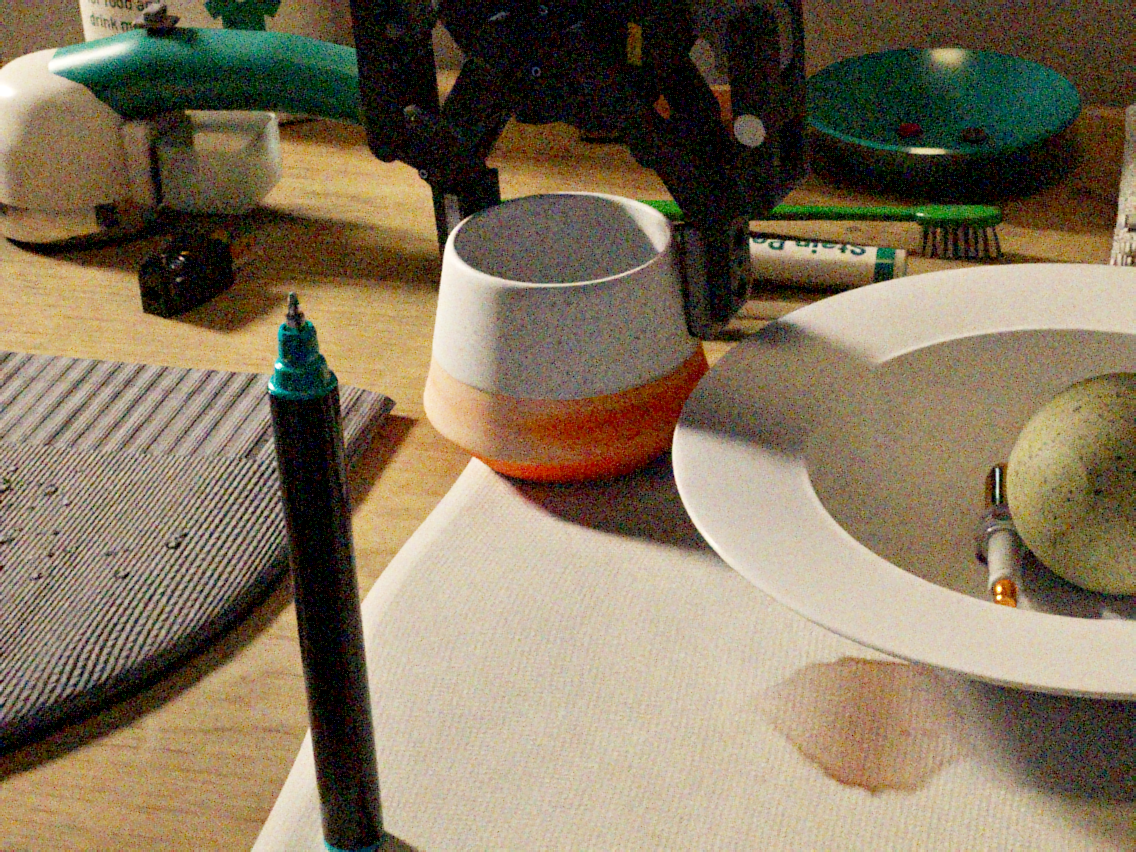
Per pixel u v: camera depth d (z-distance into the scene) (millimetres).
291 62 805
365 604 627
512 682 592
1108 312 691
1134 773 549
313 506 484
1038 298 699
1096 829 532
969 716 572
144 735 580
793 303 780
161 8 820
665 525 657
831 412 652
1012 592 591
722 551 577
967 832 533
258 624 622
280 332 470
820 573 568
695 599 623
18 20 1052
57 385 729
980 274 711
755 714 576
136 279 819
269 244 841
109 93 823
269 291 806
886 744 563
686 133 646
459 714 581
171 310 791
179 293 788
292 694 593
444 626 616
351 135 931
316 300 798
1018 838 530
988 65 910
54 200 830
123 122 831
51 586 627
